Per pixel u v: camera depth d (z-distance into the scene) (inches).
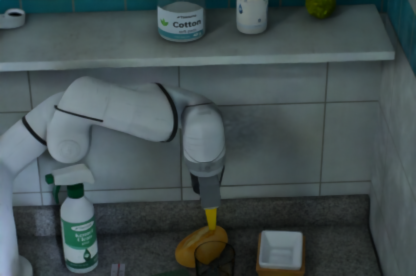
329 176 90.33
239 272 86.75
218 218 90.89
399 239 80.37
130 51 75.41
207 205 77.74
